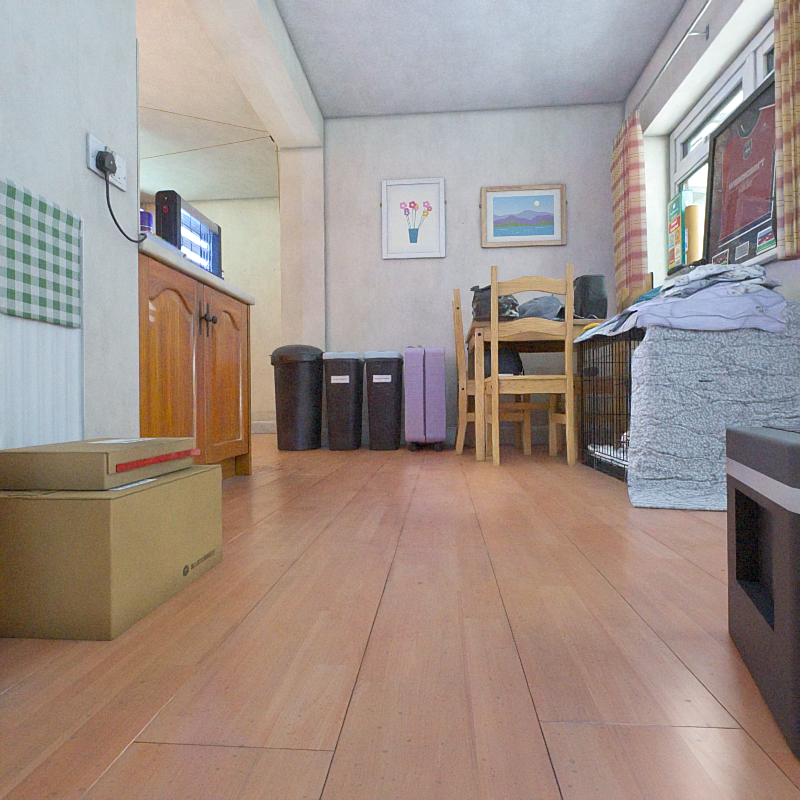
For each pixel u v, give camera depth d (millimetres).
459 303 3070
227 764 466
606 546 1141
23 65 1063
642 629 729
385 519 1422
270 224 5306
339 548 1147
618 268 3418
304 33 2945
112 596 712
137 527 771
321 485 2008
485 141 3744
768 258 2015
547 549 1123
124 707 555
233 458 2284
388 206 3788
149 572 801
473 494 1783
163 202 1817
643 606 810
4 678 617
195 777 451
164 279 1615
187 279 1762
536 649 675
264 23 2554
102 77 1313
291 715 538
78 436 1079
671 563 1019
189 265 1728
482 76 3354
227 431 2083
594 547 1134
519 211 3711
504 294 2568
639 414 1674
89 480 761
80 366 1095
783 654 490
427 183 3762
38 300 969
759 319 1644
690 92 2883
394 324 3794
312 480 2137
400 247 3780
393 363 3362
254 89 3092
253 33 2622
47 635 718
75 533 715
